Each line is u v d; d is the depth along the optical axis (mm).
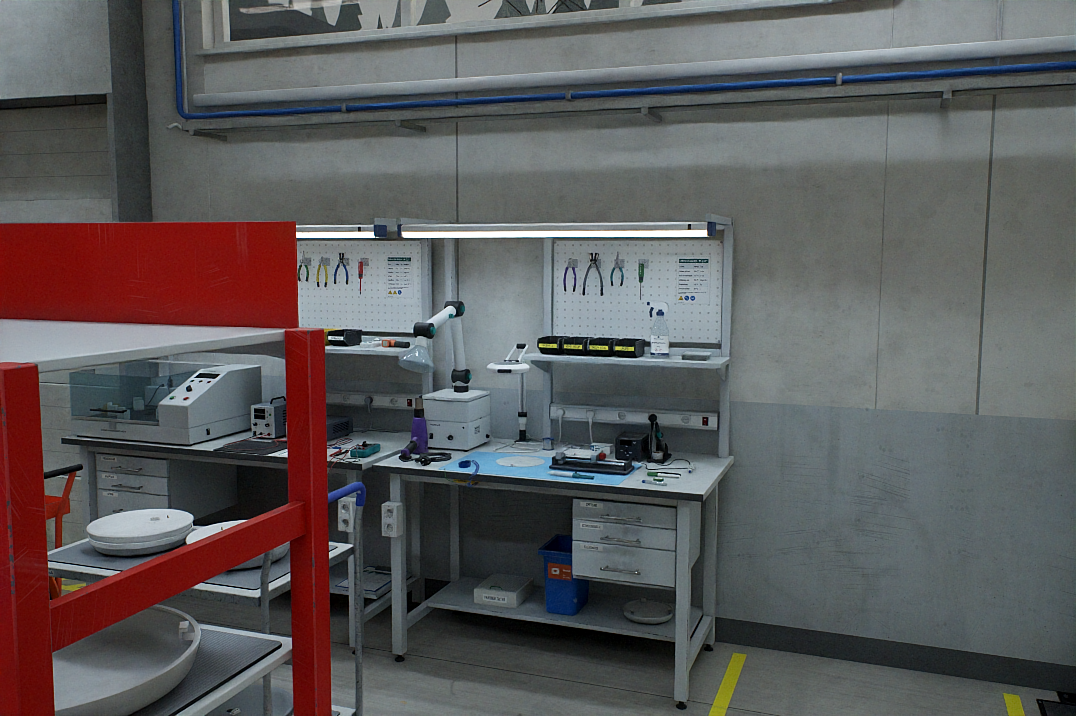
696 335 4319
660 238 4404
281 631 4606
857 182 4088
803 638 4358
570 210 4539
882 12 3990
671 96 4074
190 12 5164
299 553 1171
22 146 5593
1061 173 3824
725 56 4224
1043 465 3949
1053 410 3917
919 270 4038
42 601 793
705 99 4027
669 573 3827
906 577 4178
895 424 4130
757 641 4433
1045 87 3624
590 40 4426
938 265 4011
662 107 4099
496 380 4759
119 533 3160
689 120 4306
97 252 1278
